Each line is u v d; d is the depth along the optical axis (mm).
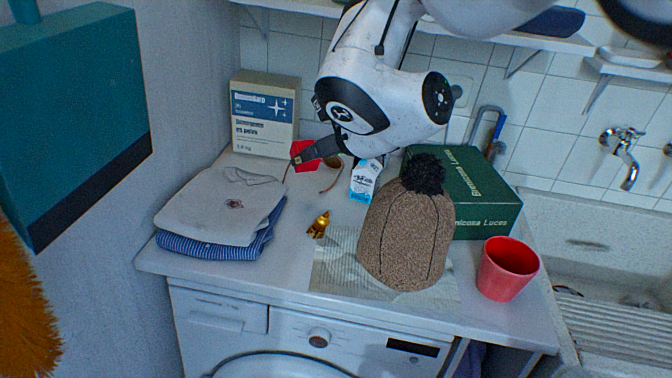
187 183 898
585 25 979
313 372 881
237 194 896
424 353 820
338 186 1063
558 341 736
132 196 751
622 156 1030
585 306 961
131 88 554
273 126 1085
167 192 880
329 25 1074
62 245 596
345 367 905
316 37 1096
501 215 905
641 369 755
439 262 769
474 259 890
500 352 950
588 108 1081
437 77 512
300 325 836
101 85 493
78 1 543
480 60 1062
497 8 307
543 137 1151
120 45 511
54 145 440
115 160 555
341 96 499
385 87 498
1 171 384
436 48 1063
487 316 764
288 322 837
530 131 1147
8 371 445
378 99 505
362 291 779
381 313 753
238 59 1149
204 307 854
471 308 775
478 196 895
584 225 1243
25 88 389
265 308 825
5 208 413
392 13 473
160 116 795
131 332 840
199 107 958
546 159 1187
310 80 1167
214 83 1018
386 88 498
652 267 1287
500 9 307
